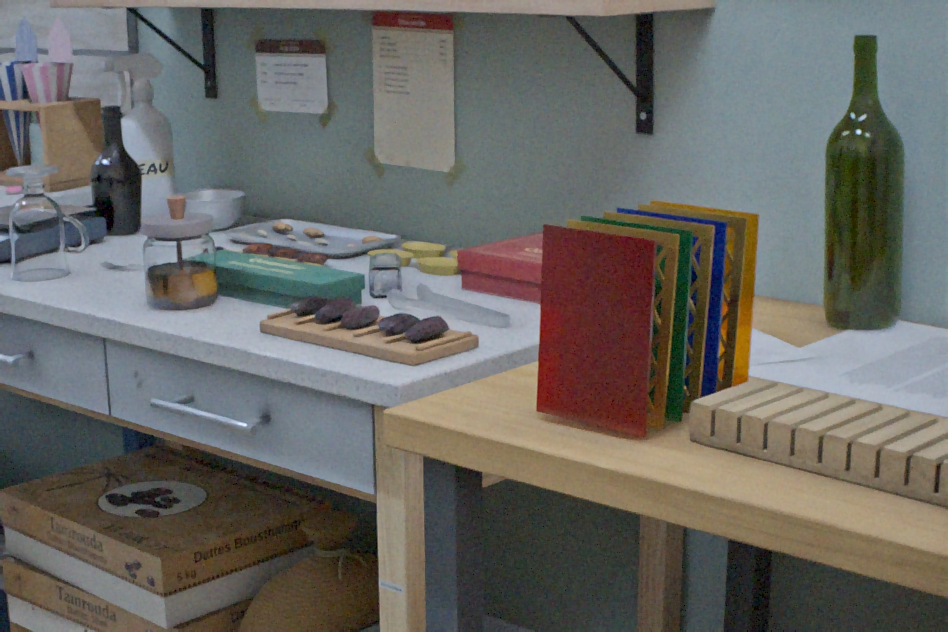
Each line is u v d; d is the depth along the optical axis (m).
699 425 1.396
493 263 1.943
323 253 2.205
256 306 1.950
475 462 1.462
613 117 2.019
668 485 1.315
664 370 1.406
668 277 1.391
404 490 1.679
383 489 1.699
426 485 1.556
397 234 2.266
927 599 1.858
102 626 2.332
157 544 2.226
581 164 2.072
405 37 2.228
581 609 2.251
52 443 3.099
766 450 1.351
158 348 1.874
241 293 1.982
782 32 1.820
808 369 1.608
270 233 2.383
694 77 1.920
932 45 1.693
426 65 2.214
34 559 2.432
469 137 2.194
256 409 1.815
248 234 2.363
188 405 1.901
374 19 2.261
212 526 2.284
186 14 2.543
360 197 2.368
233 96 2.510
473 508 1.556
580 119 2.056
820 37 1.787
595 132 2.044
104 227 2.367
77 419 3.019
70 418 3.035
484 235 2.217
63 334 2.050
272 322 1.811
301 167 2.441
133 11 2.404
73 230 2.327
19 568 2.447
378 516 1.715
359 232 2.309
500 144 2.159
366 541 2.532
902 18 1.710
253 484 2.445
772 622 2.025
